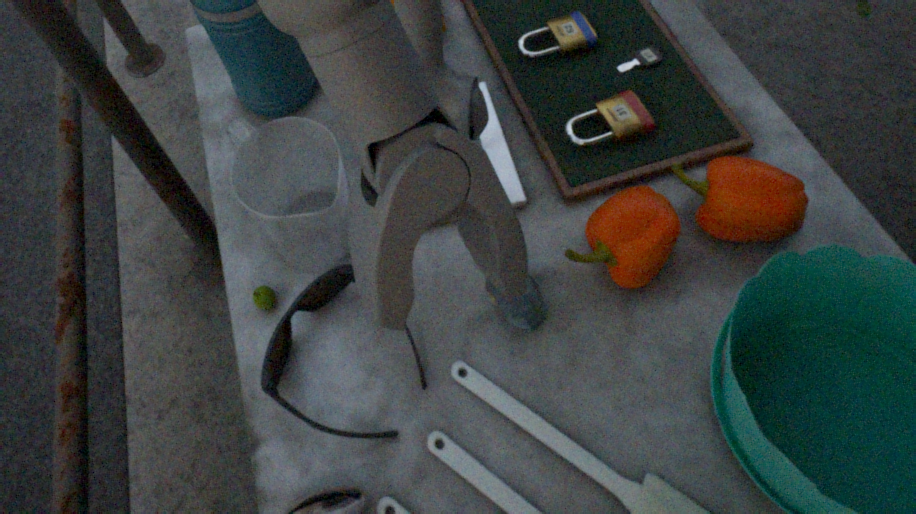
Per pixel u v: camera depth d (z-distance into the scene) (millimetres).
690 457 710
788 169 849
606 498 703
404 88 505
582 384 758
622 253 767
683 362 755
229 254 910
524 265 526
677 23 988
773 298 726
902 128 1434
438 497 725
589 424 738
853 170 1403
